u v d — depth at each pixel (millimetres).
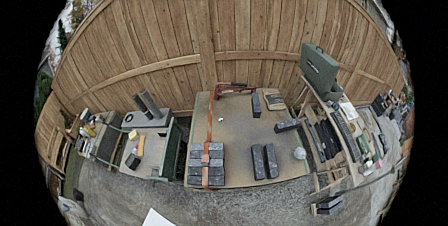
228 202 1057
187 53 1049
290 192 1034
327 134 1093
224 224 887
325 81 689
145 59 1029
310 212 799
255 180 681
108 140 1273
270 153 724
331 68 578
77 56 620
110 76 1093
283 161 749
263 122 982
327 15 595
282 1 628
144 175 884
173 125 1041
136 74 1141
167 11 693
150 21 728
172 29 837
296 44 947
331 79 654
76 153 1271
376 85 1092
